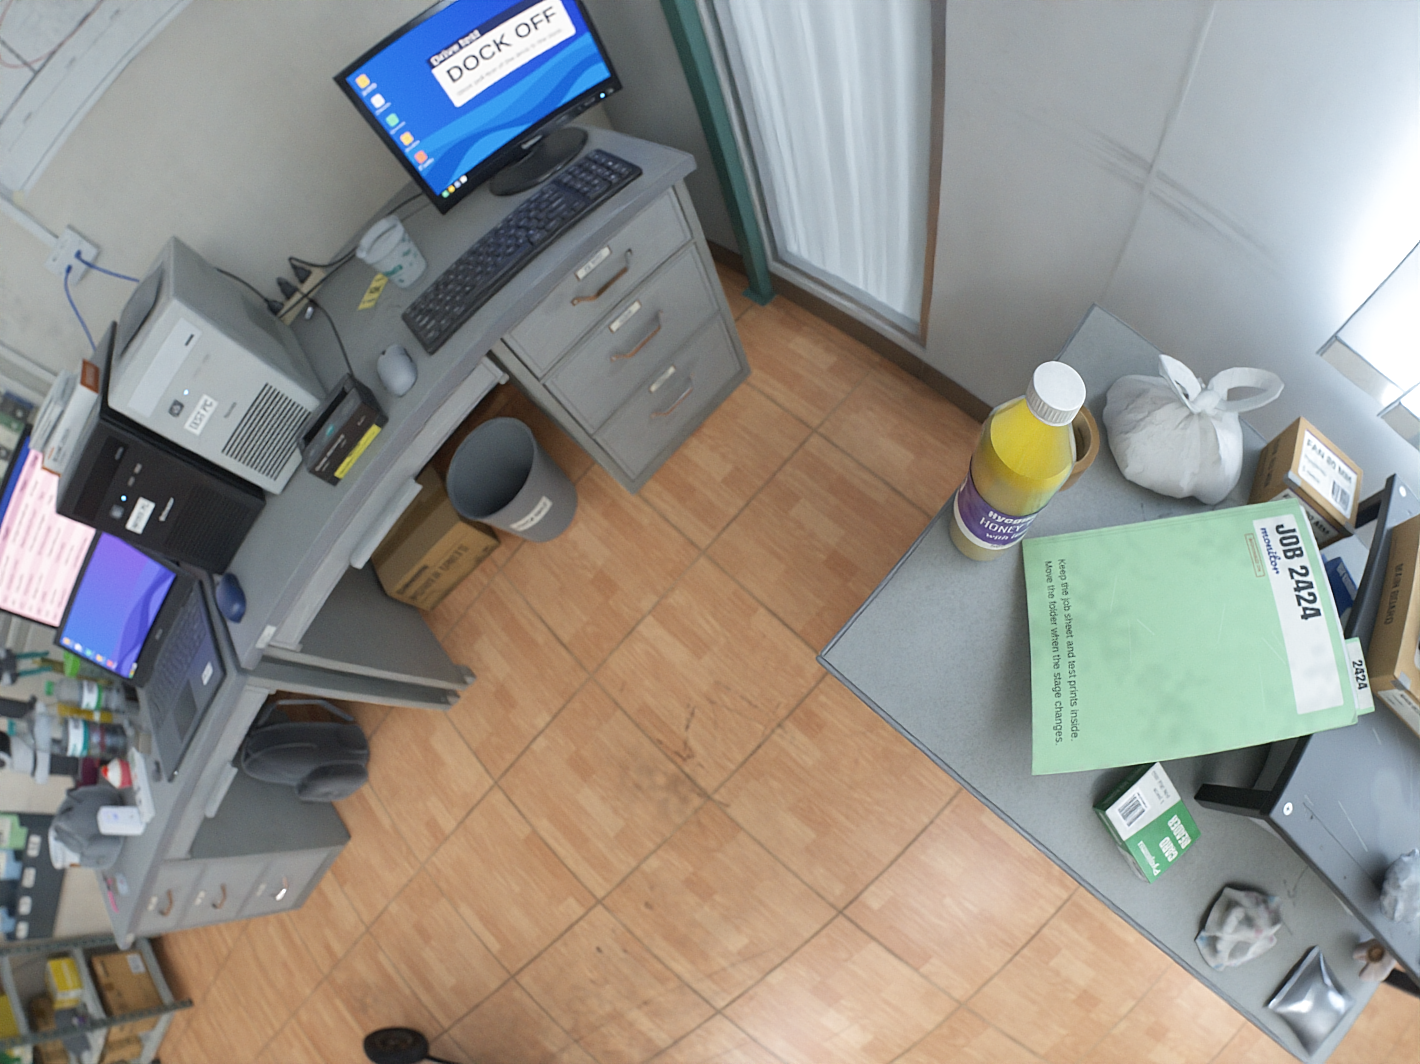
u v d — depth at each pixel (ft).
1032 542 1.699
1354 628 0.983
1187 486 1.548
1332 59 0.663
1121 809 1.328
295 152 2.484
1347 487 1.226
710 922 3.724
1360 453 1.583
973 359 3.853
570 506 4.781
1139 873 1.284
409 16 2.344
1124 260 2.134
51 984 2.332
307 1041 3.758
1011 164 2.187
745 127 3.362
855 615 1.783
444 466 5.394
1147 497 1.679
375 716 4.759
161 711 2.298
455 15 1.790
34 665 2.299
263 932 4.279
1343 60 0.635
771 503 4.588
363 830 4.440
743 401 4.902
